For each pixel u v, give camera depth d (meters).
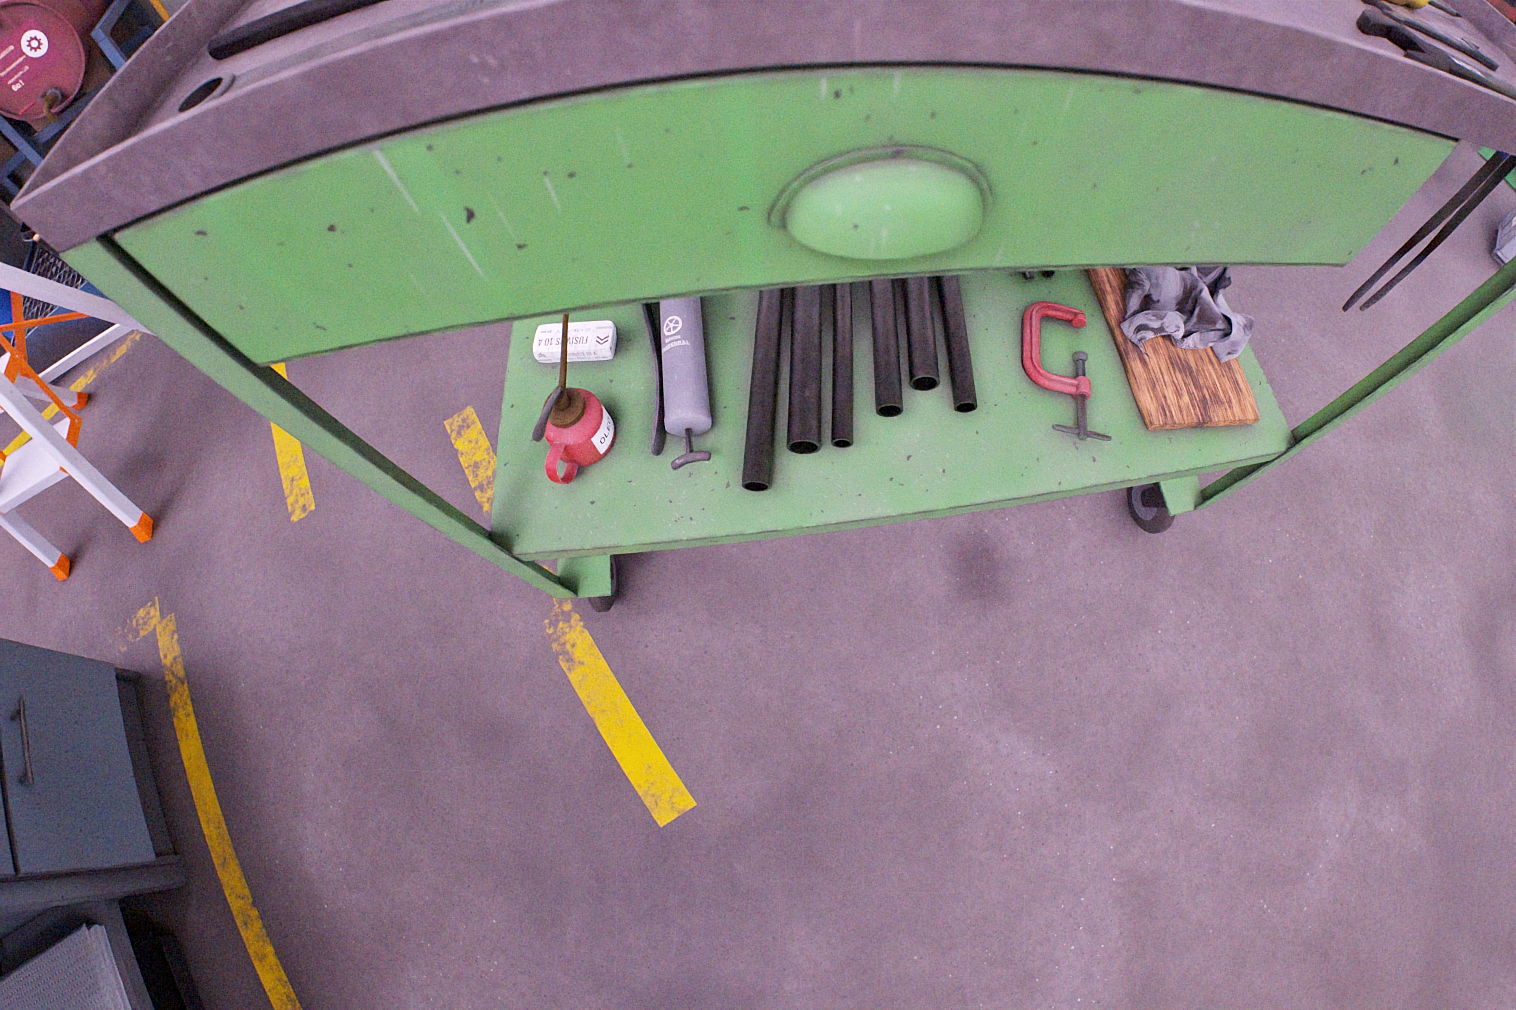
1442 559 0.988
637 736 0.938
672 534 0.673
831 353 0.778
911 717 0.944
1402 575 0.984
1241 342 0.707
